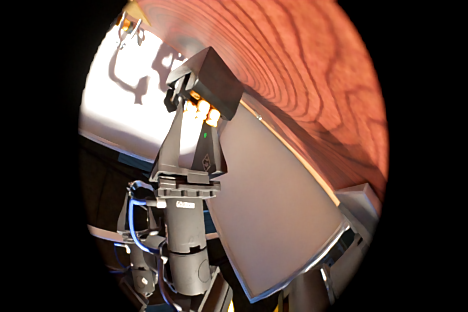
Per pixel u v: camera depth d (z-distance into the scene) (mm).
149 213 230
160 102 704
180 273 97
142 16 108
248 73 116
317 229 434
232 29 56
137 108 618
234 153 938
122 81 468
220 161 153
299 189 556
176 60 626
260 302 2397
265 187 701
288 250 506
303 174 557
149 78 580
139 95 589
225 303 122
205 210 4369
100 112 430
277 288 448
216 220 907
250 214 728
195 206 133
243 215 762
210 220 4273
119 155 2435
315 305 59
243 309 2110
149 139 777
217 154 153
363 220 61
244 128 918
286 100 94
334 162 89
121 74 443
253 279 582
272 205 643
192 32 104
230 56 107
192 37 124
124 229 164
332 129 55
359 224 77
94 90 337
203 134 171
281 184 635
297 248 477
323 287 76
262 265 577
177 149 112
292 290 102
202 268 111
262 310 2176
